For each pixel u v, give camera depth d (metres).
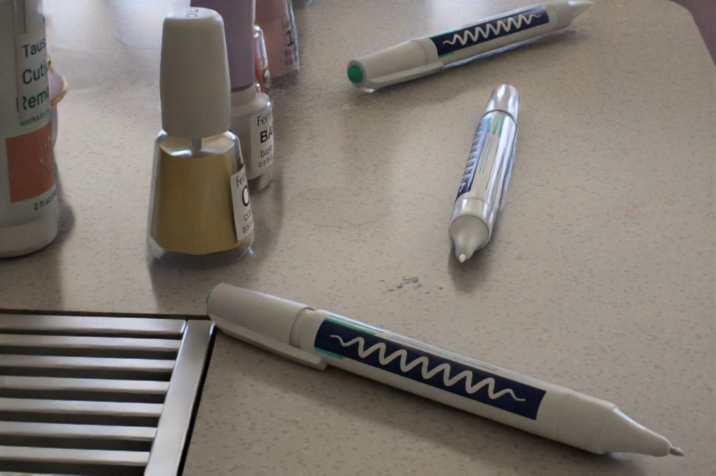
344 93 0.659
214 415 0.437
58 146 0.607
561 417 0.418
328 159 0.597
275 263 0.520
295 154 0.601
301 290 0.503
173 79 0.496
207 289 0.503
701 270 0.517
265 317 0.465
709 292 0.503
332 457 0.419
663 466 0.415
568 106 0.648
